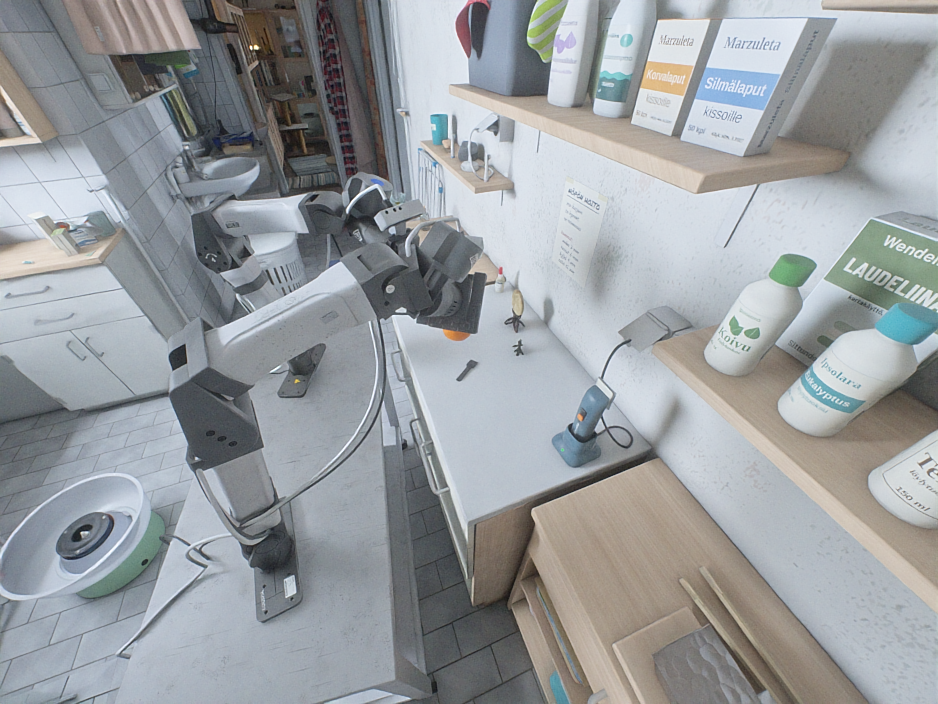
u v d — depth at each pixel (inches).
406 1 58.91
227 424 14.36
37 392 70.16
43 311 56.88
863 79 12.74
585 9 18.29
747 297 12.67
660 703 17.29
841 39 13.00
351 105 118.01
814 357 14.39
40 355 60.97
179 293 73.61
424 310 17.70
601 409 23.90
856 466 11.34
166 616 22.06
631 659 18.54
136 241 63.59
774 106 12.06
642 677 18.01
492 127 36.58
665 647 17.56
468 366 35.38
